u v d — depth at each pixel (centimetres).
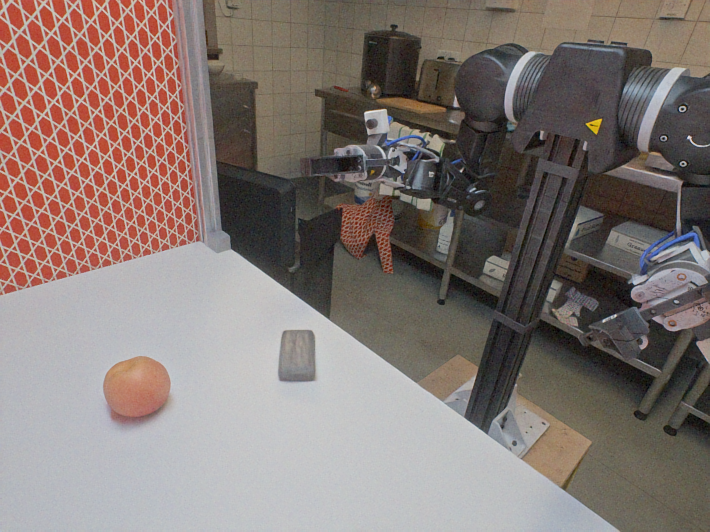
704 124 49.1
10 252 75.7
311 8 298.3
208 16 263.2
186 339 71.0
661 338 173.1
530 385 176.7
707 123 48.8
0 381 60.4
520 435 90.7
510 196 215.5
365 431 58.0
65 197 78.2
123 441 53.7
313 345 69.1
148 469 50.8
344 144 331.3
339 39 303.7
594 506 133.0
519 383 177.2
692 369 194.5
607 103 54.8
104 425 55.5
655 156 138.3
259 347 70.8
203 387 62.4
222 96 239.7
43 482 48.5
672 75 51.4
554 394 173.4
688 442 157.9
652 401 160.7
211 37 267.7
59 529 44.4
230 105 245.1
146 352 67.6
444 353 189.7
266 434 56.3
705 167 51.5
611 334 34.1
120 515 46.0
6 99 67.1
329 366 68.3
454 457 55.6
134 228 89.3
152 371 54.7
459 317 214.6
